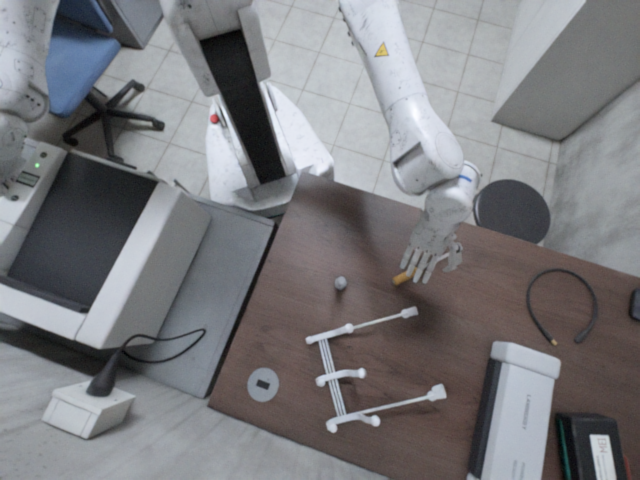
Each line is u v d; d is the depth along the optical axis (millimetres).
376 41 503
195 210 765
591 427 658
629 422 709
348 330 668
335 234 821
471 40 1930
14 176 744
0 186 676
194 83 1830
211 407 711
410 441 696
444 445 694
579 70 1346
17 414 452
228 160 1278
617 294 786
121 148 1714
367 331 757
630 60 1244
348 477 621
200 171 1681
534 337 757
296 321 762
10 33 583
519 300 780
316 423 704
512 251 813
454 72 1865
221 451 549
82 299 662
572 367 739
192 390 756
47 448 405
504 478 611
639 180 1140
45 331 790
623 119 1321
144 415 580
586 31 1201
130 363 771
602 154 1377
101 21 1278
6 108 587
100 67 1315
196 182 1664
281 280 788
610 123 1392
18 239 676
